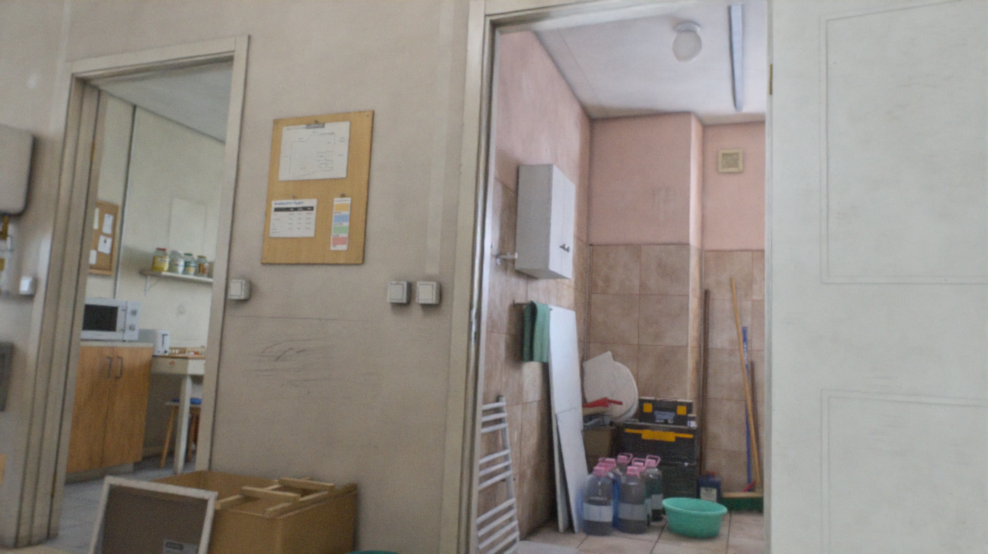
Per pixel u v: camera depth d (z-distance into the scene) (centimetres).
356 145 242.5
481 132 226.4
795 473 175.4
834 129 181.2
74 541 292.5
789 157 185.3
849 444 170.9
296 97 255.9
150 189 498.1
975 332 162.3
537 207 314.1
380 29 245.9
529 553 299.0
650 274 440.4
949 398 162.8
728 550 327.3
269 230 251.8
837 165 179.8
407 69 239.8
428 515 216.8
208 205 551.6
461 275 221.5
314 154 248.2
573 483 357.2
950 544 159.5
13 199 294.8
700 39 327.1
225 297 256.3
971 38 169.9
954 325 164.3
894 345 169.2
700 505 373.6
